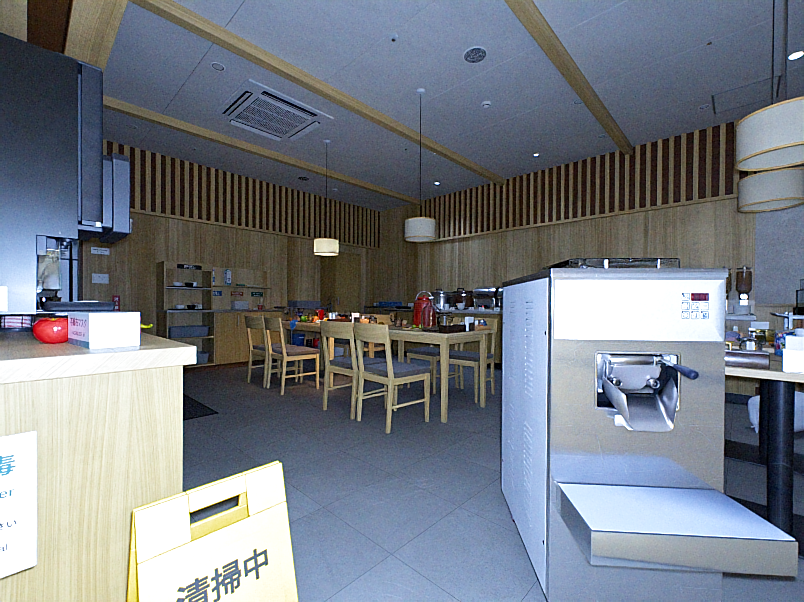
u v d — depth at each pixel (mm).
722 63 3028
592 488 972
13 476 566
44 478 719
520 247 5703
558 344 1002
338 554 1358
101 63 1796
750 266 3896
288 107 3710
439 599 1154
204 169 5341
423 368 2856
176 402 886
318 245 4402
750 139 1502
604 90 3419
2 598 679
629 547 787
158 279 4887
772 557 765
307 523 1548
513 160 5092
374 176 5766
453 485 1881
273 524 785
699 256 4190
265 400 3501
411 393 3811
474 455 2256
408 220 3363
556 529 1006
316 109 3785
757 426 2692
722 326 967
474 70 3139
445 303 6182
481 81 3293
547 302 1036
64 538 741
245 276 5848
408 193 6641
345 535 1470
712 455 973
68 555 746
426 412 2884
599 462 996
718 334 968
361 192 6599
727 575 1264
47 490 722
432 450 2329
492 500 1739
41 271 5122
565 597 1005
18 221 1012
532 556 1162
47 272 5166
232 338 5193
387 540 1440
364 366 2950
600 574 998
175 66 3110
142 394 835
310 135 4372
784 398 1483
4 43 989
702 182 4162
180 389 892
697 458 976
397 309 6232
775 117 1425
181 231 5192
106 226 1192
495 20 2585
